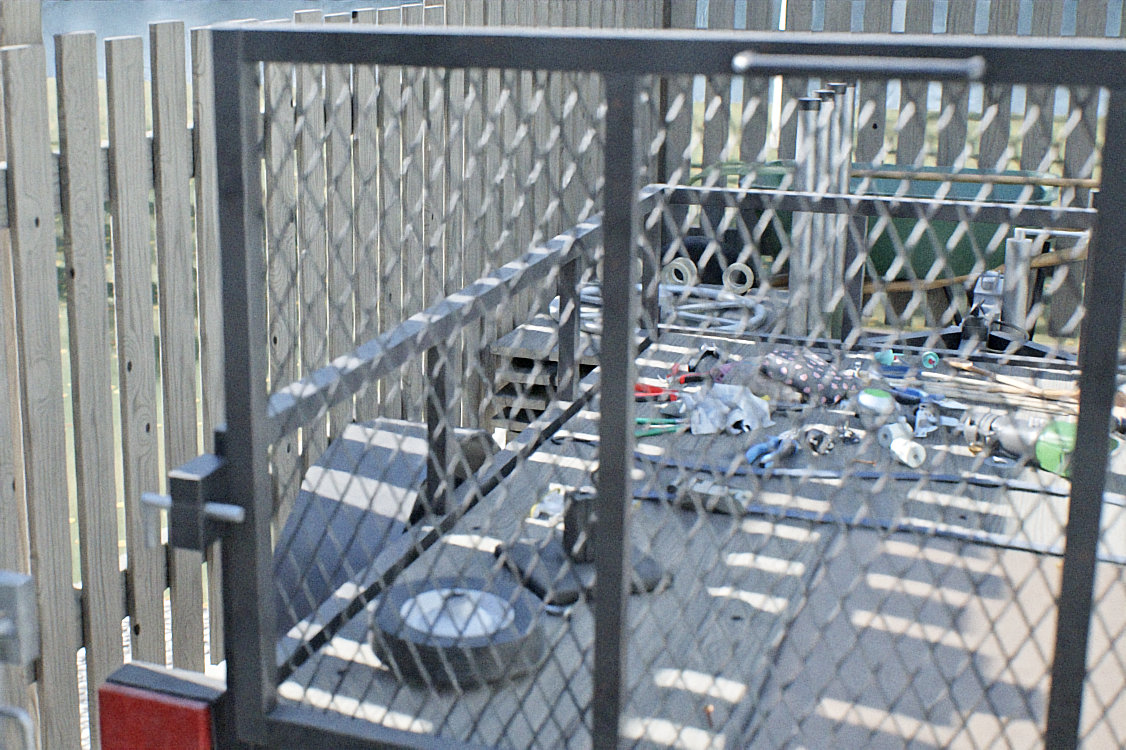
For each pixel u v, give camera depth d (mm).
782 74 1294
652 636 1924
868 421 2703
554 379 3962
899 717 1702
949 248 1344
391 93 3389
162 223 2585
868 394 2694
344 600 1999
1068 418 2785
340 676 1816
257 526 1651
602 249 1434
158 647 2688
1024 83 1265
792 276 3800
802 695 1756
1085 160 5079
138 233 2516
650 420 1484
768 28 5374
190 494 1644
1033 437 2493
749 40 1340
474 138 3879
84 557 2468
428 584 1922
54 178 2326
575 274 2789
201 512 1645
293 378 3074
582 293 4431
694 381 3017
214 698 1780
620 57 1387
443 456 2268
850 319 3231
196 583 2790
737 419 2695
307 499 2316
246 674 1700
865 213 3173
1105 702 1741
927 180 4824
